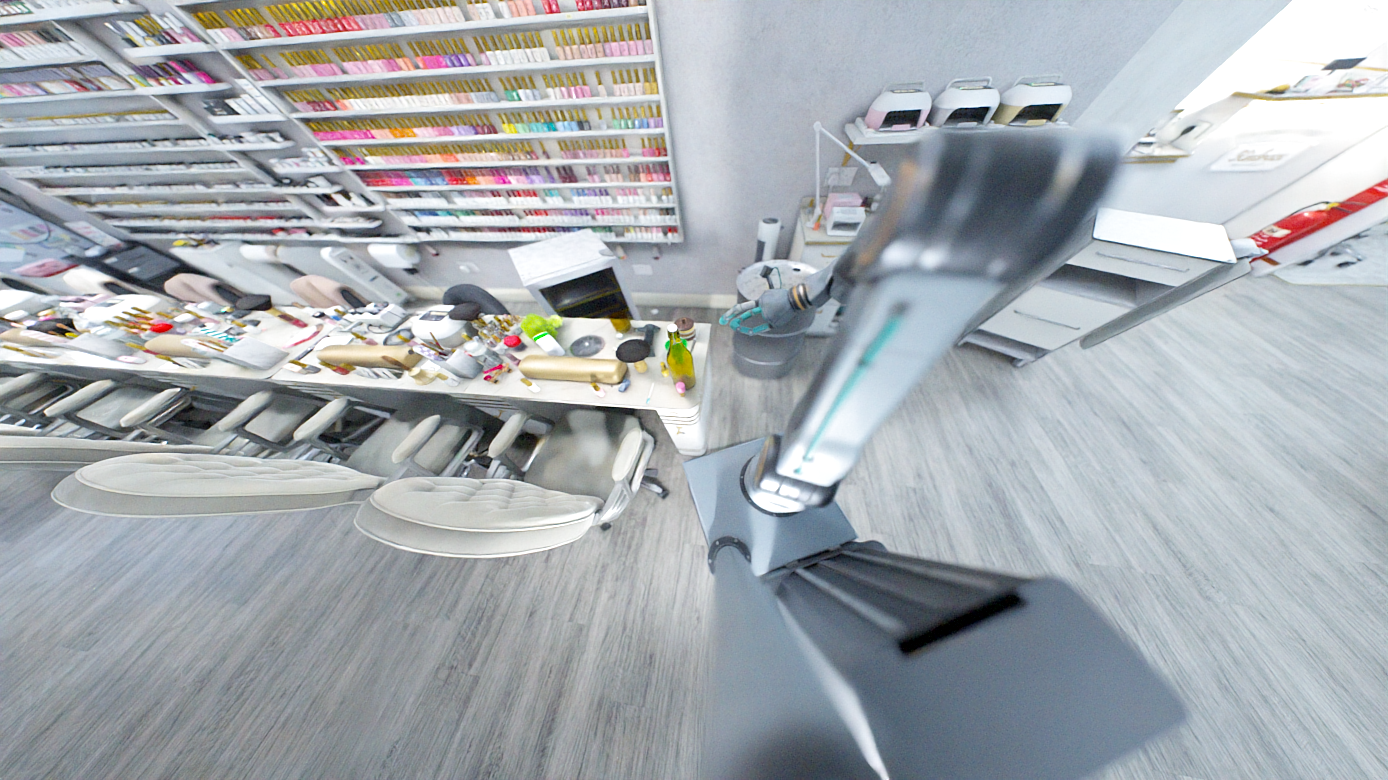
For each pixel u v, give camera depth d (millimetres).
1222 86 2478
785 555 512
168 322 1290
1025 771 163
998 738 170
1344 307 1998
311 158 1550
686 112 1251
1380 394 1586
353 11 1052
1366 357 1738
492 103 1244
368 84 1275
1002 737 170
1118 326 1448
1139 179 2199
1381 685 951
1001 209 141
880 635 214
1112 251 1217
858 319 217
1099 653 190
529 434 1665
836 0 948
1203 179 2158
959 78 1035
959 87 1037
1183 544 1214
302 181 1715
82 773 978
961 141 141
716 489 589
